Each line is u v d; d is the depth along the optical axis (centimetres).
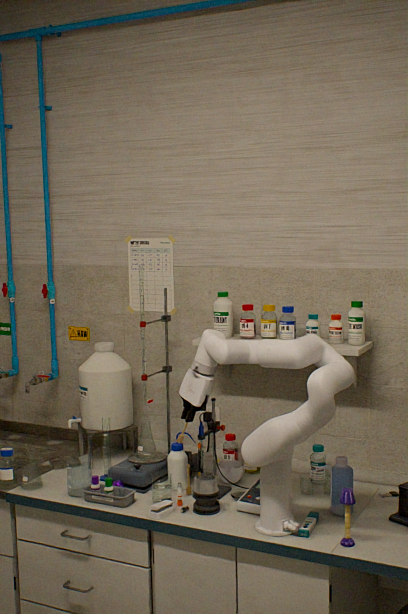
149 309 298.8
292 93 262.2
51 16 303.7
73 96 303.5
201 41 275.4
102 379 283.0
